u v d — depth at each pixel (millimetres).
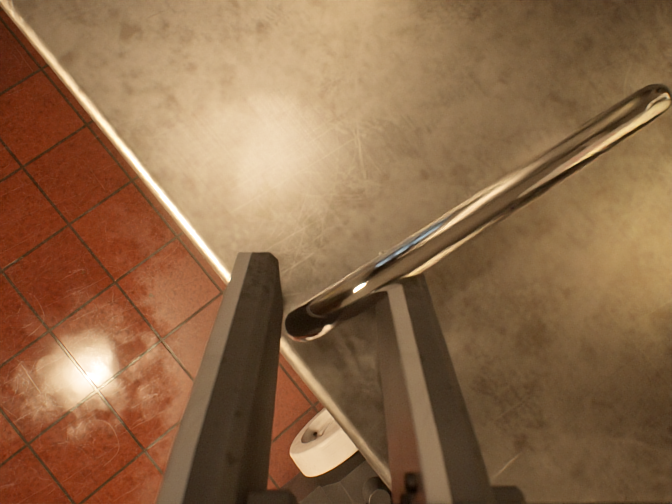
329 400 115
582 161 96
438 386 67
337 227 120
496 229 125
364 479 734
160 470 896
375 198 122
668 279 129
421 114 126
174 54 121
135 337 920
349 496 728
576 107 132
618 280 127
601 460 120
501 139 128
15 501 862
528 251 125
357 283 87
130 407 904
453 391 67
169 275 942
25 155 939
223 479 55
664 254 130
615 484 120
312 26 126
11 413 879
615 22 137
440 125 127
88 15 119
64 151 948
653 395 124
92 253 930
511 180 93
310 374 115
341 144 123
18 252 915
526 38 133
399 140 125
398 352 75
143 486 889
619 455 121
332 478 758
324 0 127
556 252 126
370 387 116
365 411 115
